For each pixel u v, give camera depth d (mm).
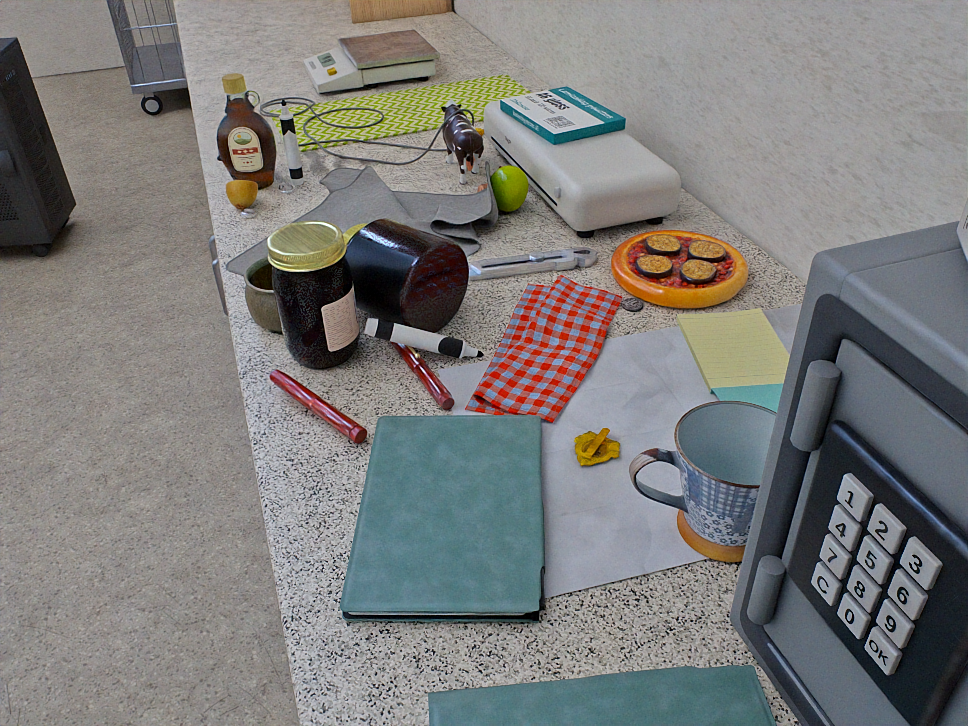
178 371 2368
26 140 2765
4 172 2722
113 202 3294
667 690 532
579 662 567
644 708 523
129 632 1660
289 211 1144
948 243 414
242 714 1511
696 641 577
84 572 1787
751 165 1012
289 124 1157
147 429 2165
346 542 659
